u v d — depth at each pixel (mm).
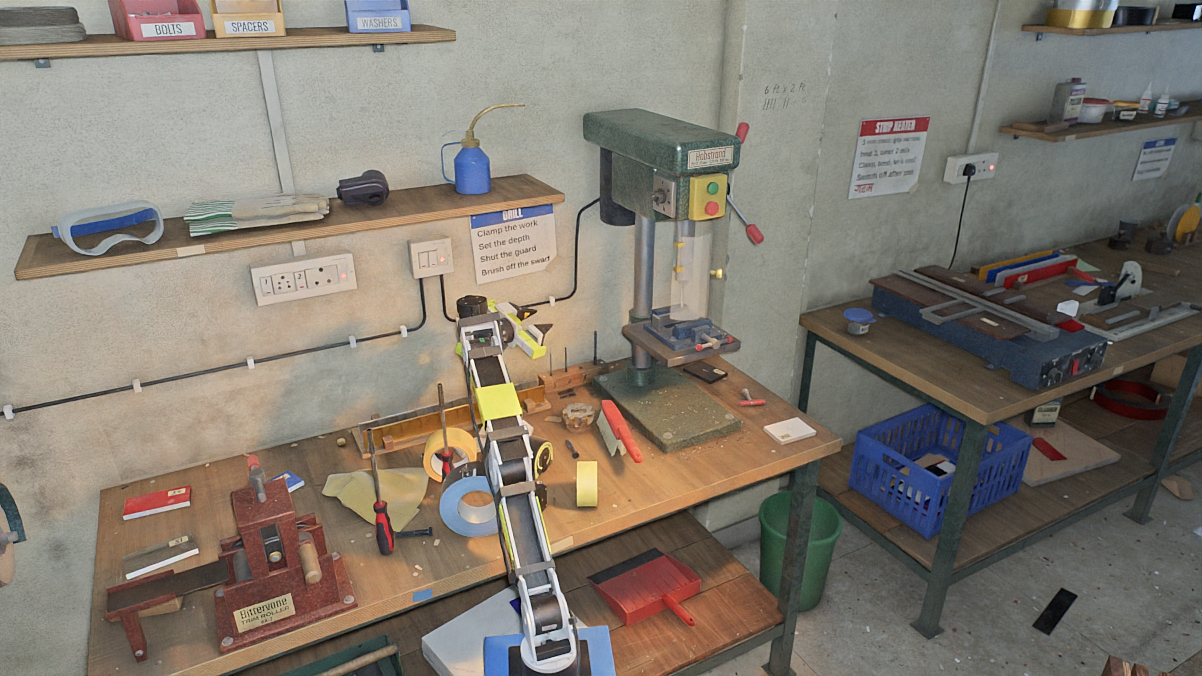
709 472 1709
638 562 2261
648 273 1880
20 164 1382
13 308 1460
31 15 1180
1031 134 2532
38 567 1664
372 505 1573
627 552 2308
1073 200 3006
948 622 2365
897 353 2235
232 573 1325
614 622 2062
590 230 2005
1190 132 3227
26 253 1335
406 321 1856
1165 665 2221
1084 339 2108
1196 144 3286
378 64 1605
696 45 1947
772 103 2030
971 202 2711
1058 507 2504
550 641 1285
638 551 2312
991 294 2335
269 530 1262
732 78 1980
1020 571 2564
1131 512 2813
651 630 2038
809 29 1996
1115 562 2604
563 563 2265
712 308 2275
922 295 2331
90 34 1350
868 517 2457
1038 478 2604
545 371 2109
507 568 1340
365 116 1632
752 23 1907
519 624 1977
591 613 2091
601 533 1564
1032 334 2120
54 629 1732
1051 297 2615
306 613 1323
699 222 2167
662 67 1924
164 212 1520
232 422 1746
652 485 1666
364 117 1631
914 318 2381
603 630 1429
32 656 1731
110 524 1547
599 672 1344
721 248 2174
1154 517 2817
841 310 2513
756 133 2043
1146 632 2331
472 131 1655
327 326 1767
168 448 1700
